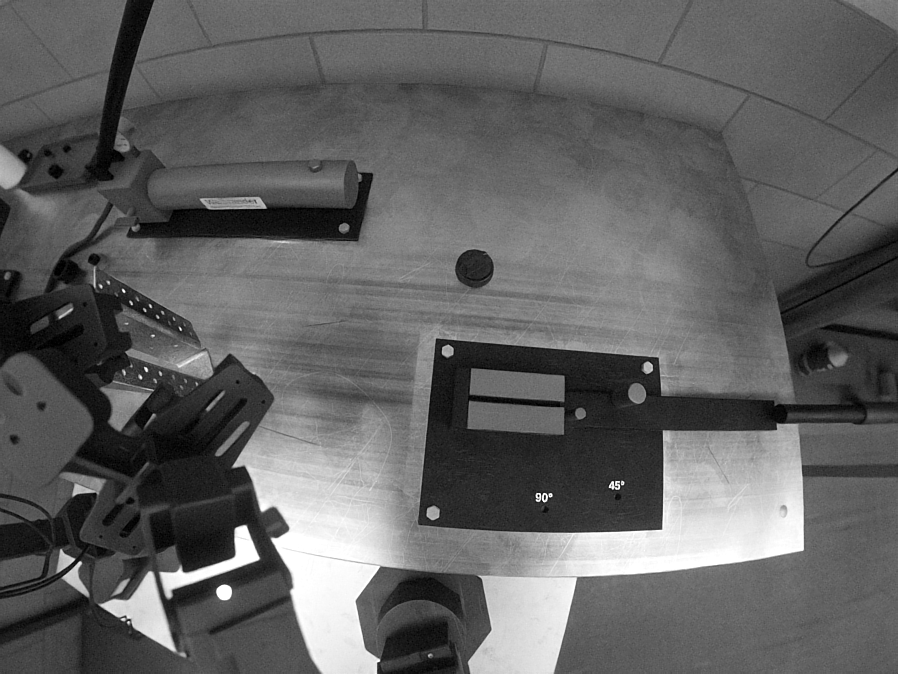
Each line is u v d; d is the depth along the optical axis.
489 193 0.481
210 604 0.101
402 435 0.379
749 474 0.358
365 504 0.355
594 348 0.411
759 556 0.324
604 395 0.366
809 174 0.571
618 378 0.385
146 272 0.443
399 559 0.337
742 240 0.468
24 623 0.679
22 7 0.314
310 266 0.443
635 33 0.419
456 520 0.338
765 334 0.418
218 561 0.143
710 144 0.534
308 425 0.381
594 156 0.510
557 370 0.388
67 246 0.464
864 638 0.875
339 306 0.426
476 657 0.441
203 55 0.490
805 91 0.411
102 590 0.402
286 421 0.381
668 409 0.360
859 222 0.648
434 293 0.432
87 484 0.345
